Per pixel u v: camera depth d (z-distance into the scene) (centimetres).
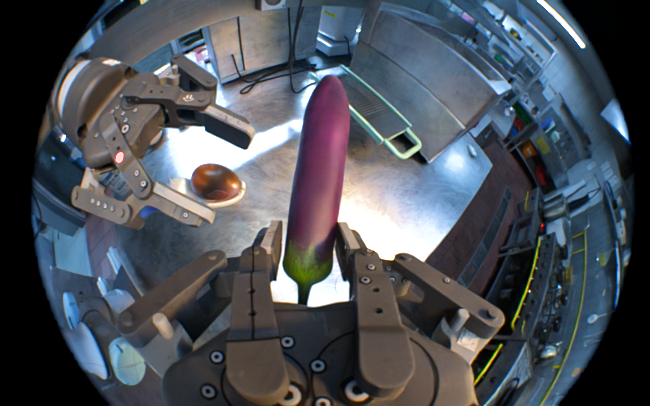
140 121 6.4
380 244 41.1
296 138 47.6
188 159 39.9
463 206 50.1
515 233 145.9
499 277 118.6
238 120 10.3
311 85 57.3
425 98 39.5
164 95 7.1
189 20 18.1
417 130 47.5
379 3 29.4
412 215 45.3
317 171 12.8
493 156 207.8
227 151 42.7
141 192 6.2
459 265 134.5
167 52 190.3
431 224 45.4
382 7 30.4
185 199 7.7
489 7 116.1
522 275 128.1
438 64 30.9
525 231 134.8
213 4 18.4
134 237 29.2
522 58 124.5
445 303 5.5
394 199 46.0
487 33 164.1
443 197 49.6
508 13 47.4
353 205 43.4
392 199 45.9
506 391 29.6
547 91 128.1
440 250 136.4
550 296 58.0
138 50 14.0
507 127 87.2
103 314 9.9
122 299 17.7
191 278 5.2
